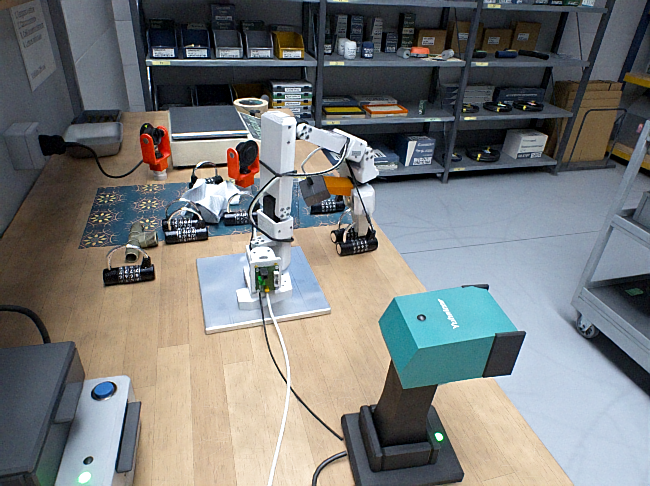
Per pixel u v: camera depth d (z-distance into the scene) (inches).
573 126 145.90
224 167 44.56
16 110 37.21
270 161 24.71
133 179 41.08
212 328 24.48
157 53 97.53
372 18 116.20
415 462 17.67
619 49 147.79
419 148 129.35
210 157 43.57
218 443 19.09
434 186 131.64
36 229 32.89
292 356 23.54
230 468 18.17
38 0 45.43
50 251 30.59
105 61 87.94
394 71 130.87
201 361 22.93
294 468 18.31
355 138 26.56
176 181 41.19
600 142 151.73
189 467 18.12
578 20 138.52
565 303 87.11
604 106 146.31
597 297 75.32
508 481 18.31
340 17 114.05
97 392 16.86
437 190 129.33
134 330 24.57
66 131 46.43
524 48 133.29
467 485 18.08
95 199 37.30
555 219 117.52
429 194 126.71
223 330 24.74
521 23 129.07
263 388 21.67
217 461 18.40
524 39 131.81
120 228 33.57
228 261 29.96
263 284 24.55
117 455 15.24
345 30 116.05
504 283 91.75
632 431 62.92
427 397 16.46
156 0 106.35
